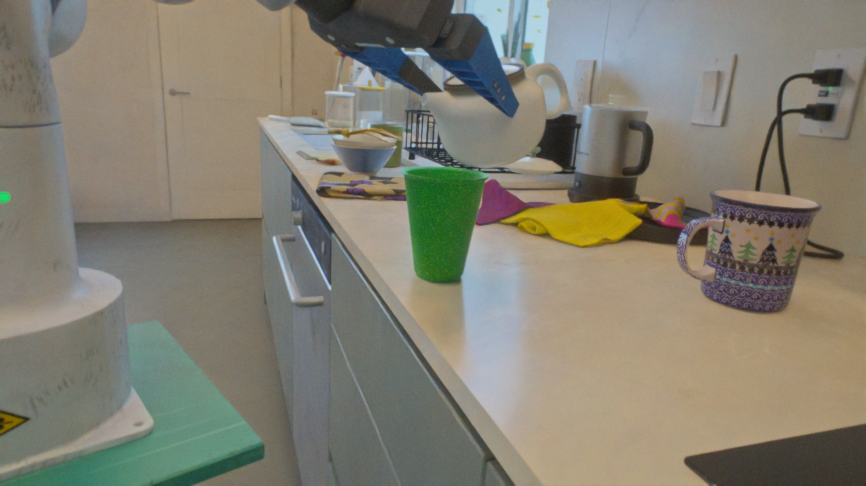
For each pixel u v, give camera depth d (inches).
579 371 15.81
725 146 37.97
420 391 19.91
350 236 28.18
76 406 12.53
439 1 13.16
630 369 16.13
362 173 46.51
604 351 17.16
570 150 47.94
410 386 21.02
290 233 60.36
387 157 46.24
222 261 139.69
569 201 41.19
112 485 11.71
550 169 34.38
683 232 21.47
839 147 31.05
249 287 123.64
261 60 171.04
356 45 16.96
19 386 11.57
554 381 15.17
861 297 23.75
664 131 43.15
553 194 43.68
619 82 47.84
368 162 45.43
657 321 19.76
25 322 11.88
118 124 163.11
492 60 14.49
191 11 161.83
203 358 91.74
